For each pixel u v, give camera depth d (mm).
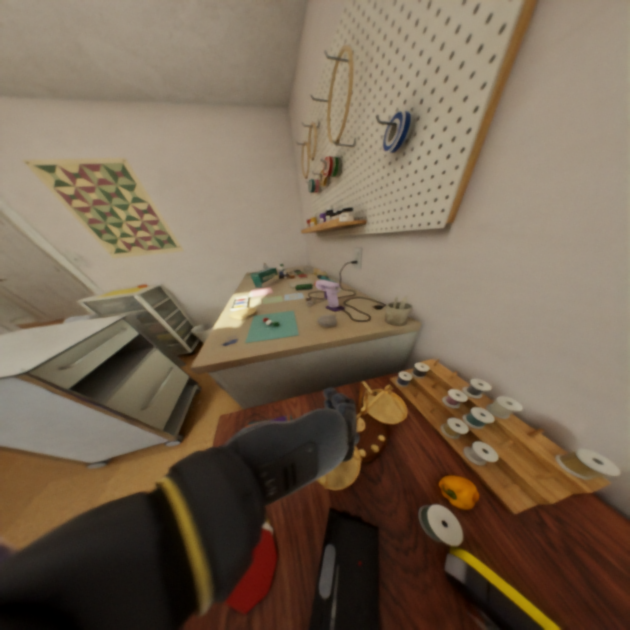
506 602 154
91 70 745
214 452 95
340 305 649
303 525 242
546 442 261
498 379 345
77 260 1274
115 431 714
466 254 337
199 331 1806
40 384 489
